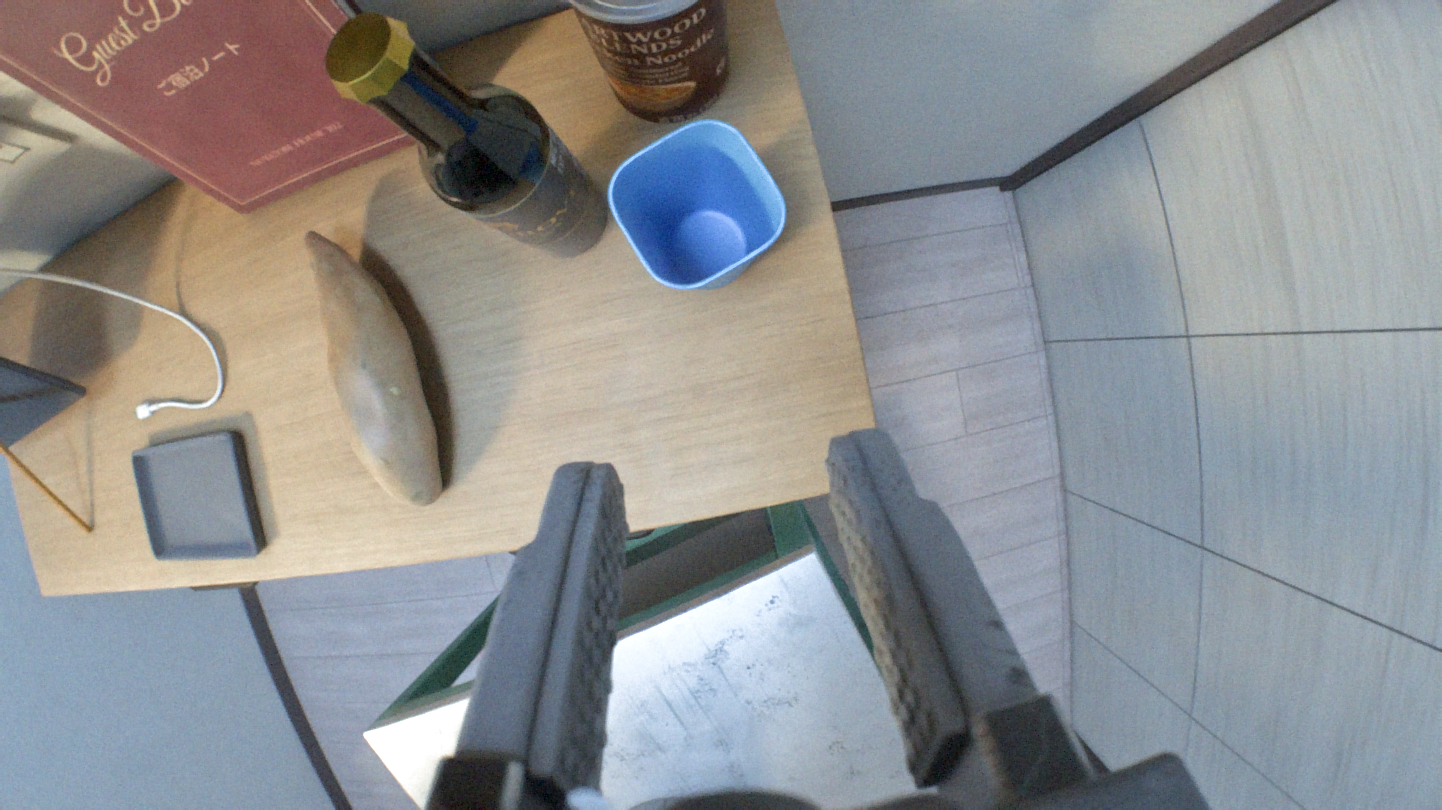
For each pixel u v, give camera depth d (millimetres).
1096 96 618
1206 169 546
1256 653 553
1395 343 337
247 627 1110
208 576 334
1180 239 630
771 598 355
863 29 418
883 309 1103
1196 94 521
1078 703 1097
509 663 58
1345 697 397
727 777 364
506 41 307
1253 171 472
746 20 304
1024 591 1132
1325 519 443
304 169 293
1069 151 811
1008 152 859
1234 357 572
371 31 113
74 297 323
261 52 199
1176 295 665
